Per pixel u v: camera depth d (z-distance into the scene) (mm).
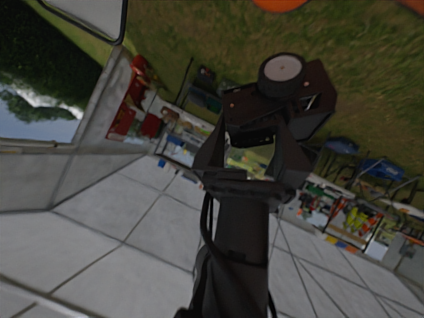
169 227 3353
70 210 2762
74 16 675
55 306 1095
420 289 5317
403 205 2134
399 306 4533
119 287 1632
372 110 1320
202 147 158
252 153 7063
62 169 2478
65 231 2244
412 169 1899
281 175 138
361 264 5611
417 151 1555
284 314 2787
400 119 1272
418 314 4600
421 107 1077
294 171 119
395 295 4890
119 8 623
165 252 2862
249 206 136
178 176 5257
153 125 4097
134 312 1422
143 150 5097
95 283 1536
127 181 4008
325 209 5654
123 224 2956
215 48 1500
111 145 3346
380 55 896
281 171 139
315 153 2634
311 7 834
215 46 1473
